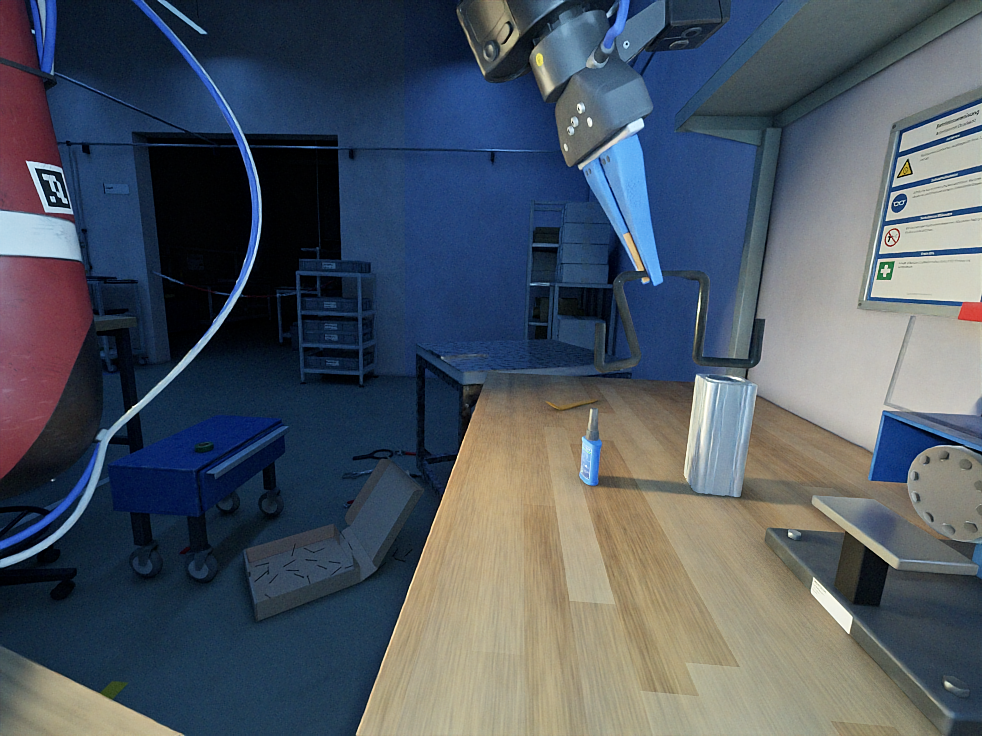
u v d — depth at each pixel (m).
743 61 0.804
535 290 4.734
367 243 4.768
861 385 0.826
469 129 4.480
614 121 0.260
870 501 0.414
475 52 0.316
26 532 0.292
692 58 1.779
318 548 1.849
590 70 0.273
